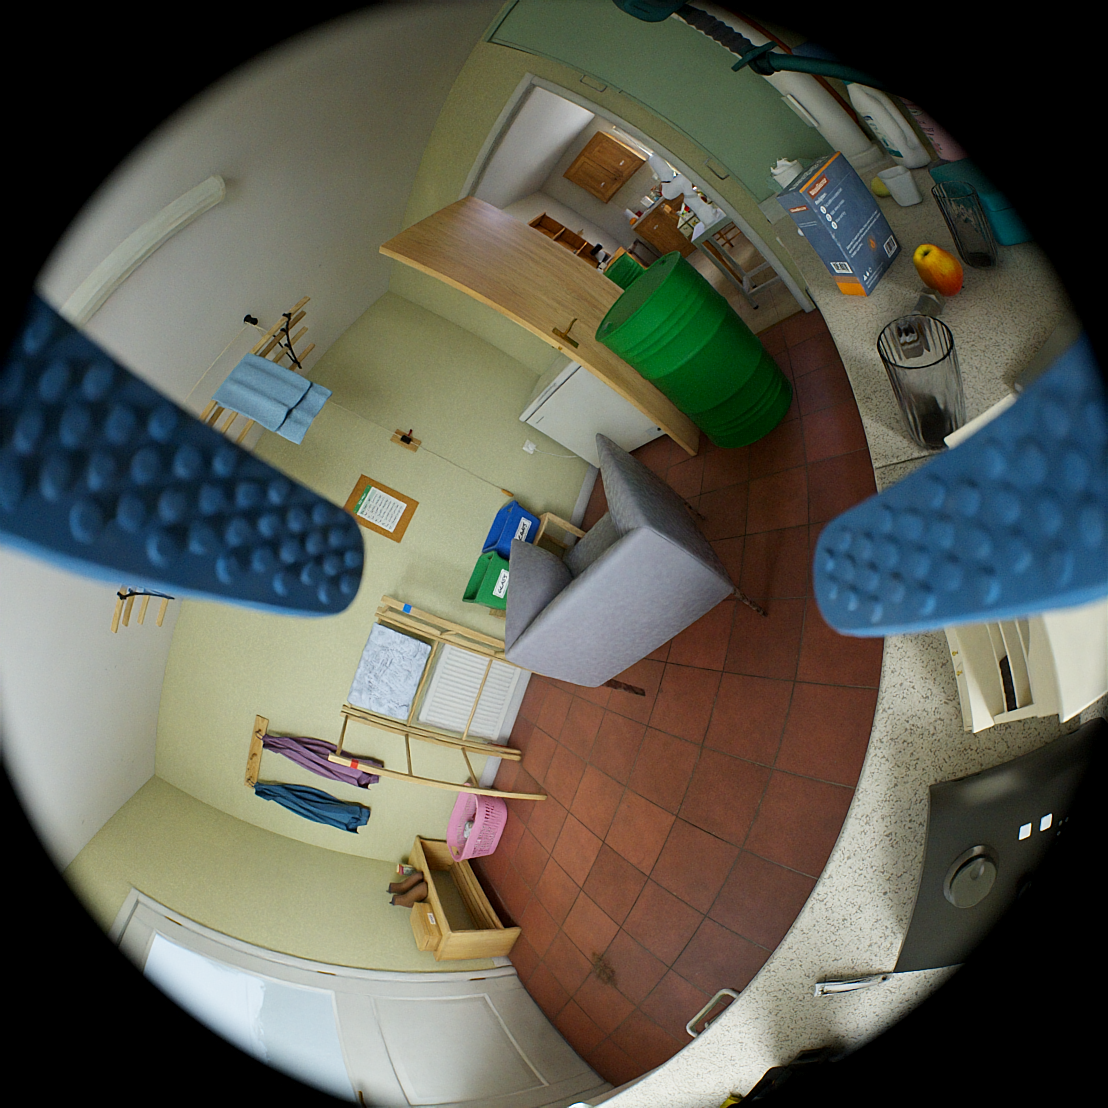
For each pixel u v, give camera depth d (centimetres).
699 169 79.9
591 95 52.8
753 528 127.4
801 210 17.7
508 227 133.0
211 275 50.8
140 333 35.7
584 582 89.3
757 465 136.9
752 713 94.4
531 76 43.5
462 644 187.2
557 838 134.3
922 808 7.9
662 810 101.8
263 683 147.0
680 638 138.4
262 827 122.0
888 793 10.6
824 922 7.9
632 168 238.2
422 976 68.6
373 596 189.5
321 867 120.7
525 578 134.3
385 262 168.3
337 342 185.7
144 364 44.8
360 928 87.1
